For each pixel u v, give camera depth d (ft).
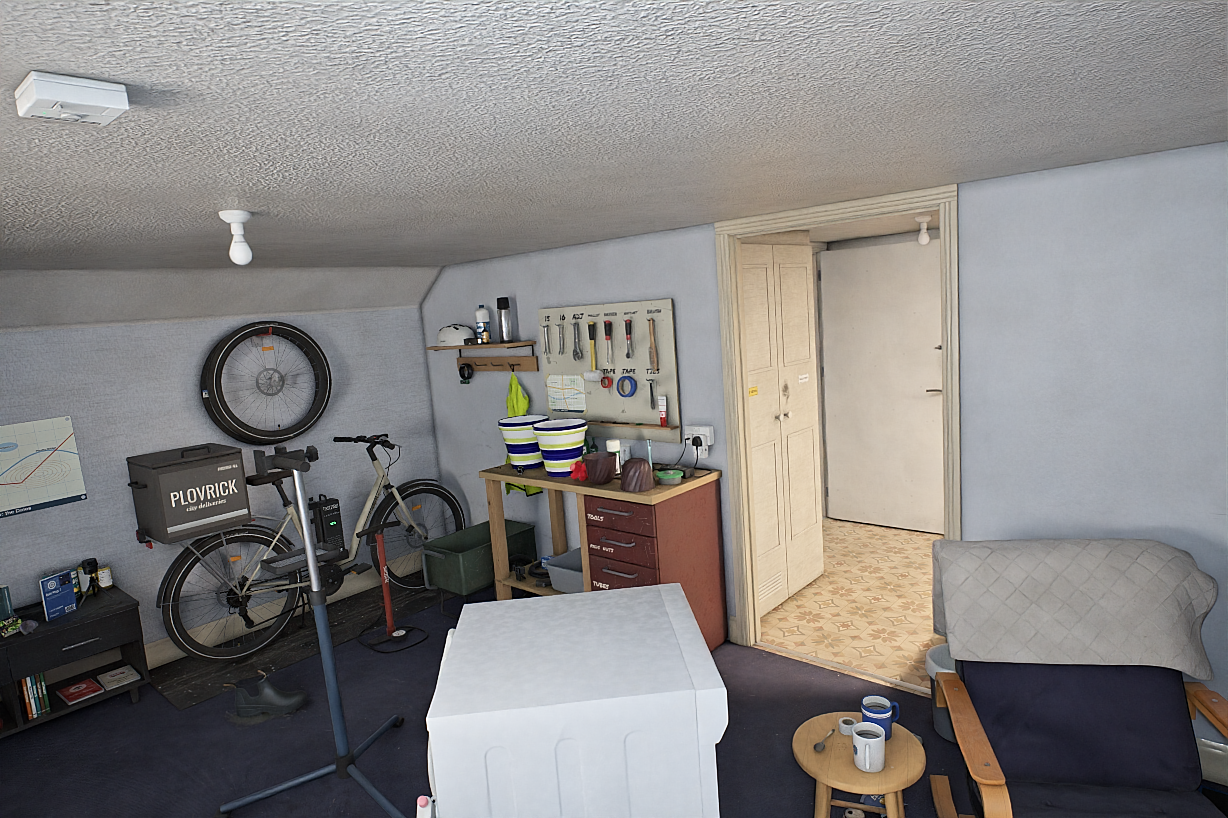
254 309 13.612
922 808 7.863
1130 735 6.596
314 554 8.584
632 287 12.299
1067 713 6.773
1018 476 8.791
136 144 4.277
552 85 3.758
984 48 3.688
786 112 4.682
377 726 10.278
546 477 12.045
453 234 10.019
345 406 15.160
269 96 3.592
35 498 11.372
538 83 3.708
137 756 9.983
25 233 7.191
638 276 12.178
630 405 12.590
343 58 3.160
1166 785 6.395
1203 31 3.681
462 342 14.716
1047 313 8.331
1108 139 6.527
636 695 5.138
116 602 11.302
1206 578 6.768
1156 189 7.516
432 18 2.813
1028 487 8.737
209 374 12.735
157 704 11.373
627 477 10.700
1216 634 7.748
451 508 15.797
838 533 16.959
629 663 5.603
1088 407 8.205
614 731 5.158
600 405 13.062
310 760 9.587
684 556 11.024
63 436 11.610
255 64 3.152
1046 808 6.182
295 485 8.474
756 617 11.829
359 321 15.327
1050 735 6.721
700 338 11.543
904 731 6.796
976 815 6.761
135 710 11.239
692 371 11.742
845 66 3.811
